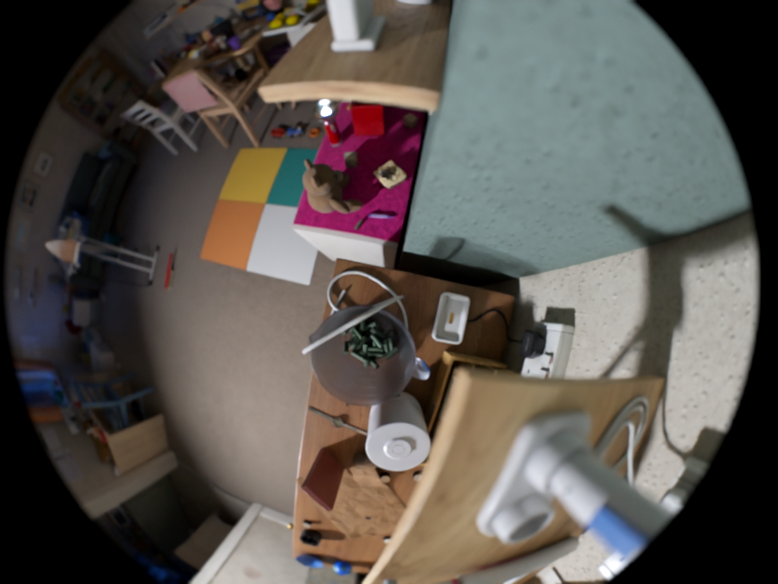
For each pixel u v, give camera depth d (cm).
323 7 74.7
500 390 10.8
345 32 11.3
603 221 17.1
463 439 10.5
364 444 47.9
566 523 8.5
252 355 129.8
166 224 142.3
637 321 16.7
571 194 15.9
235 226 138.2
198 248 138.4
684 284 9.5
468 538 9.4
